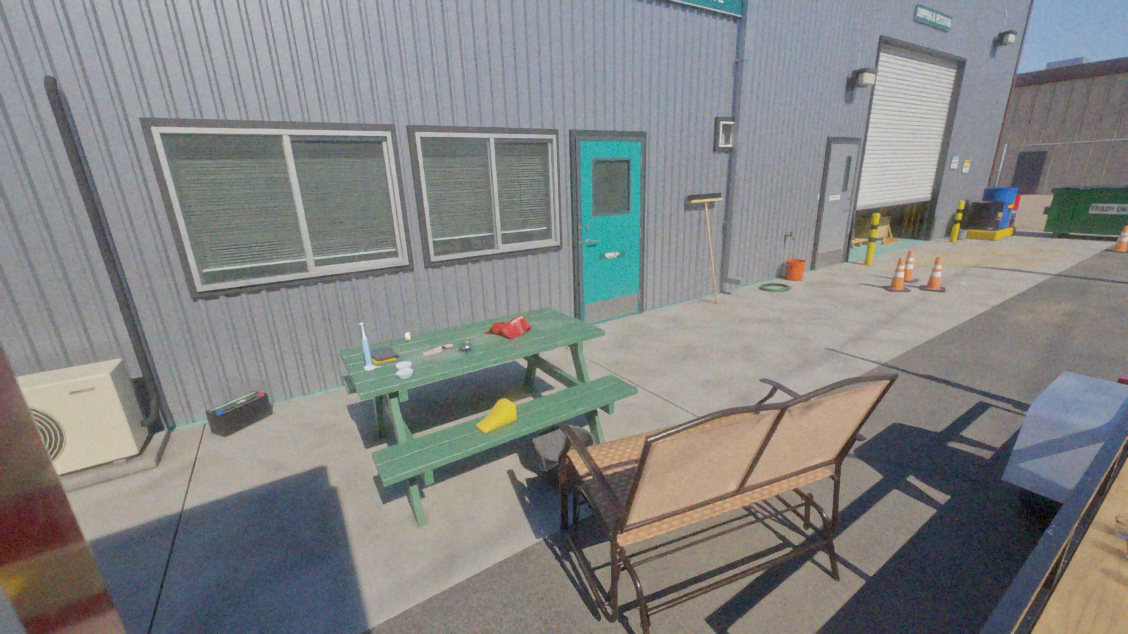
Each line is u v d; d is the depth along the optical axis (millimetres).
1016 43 10266
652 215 5432
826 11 6328
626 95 4806
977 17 8898
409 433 2374
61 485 228
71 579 220
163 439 3060
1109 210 9060
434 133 3792
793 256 7281
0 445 192
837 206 7591
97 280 2924
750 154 6155
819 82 6590
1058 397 1996
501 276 4514
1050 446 1892
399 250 3897
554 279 4871
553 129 4409
